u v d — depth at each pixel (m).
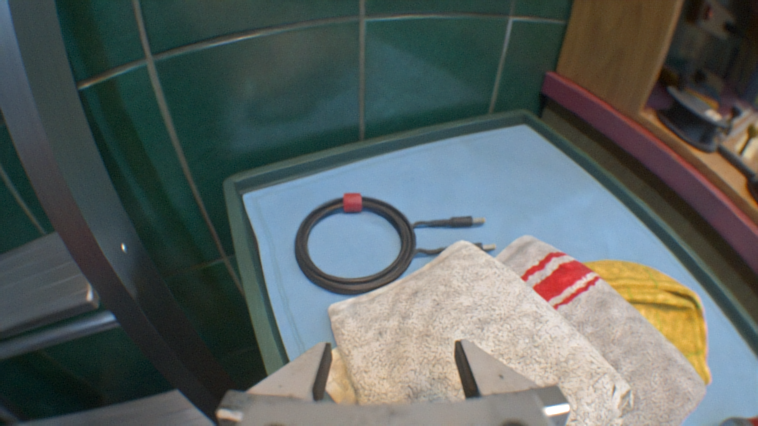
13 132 0.101
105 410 0.266
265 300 0.241
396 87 0.363
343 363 0.200
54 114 0.122
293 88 0.311
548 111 0.477
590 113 0.397
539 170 0.371
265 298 0.243
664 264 0.271
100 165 0.176
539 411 0.058
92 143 0.168
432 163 0.370
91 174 0.160
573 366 0.133
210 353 0.290
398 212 0.298
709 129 0.277
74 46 0.181
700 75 0.648
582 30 0.374
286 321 0.231
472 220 0.295
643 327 0.151
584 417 0.113
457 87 0.399
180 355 0.216
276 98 0.310
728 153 0.277
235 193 0.306
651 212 0.306
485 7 0.332
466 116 0.440
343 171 0.355
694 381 0.111
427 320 0.191
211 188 0.341
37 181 0.118
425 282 0.220
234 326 0.525
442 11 0.317
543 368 0.141
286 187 0.335
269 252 0.275
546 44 0.408
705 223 0.282
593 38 0.363
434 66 0.364
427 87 0.380
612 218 0.317
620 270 0.215
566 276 0.200
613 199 0.340
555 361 0.140
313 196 0.326
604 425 0.119
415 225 0.292
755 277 0.222
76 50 0.184
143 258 0.213
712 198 0.261
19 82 0.094
